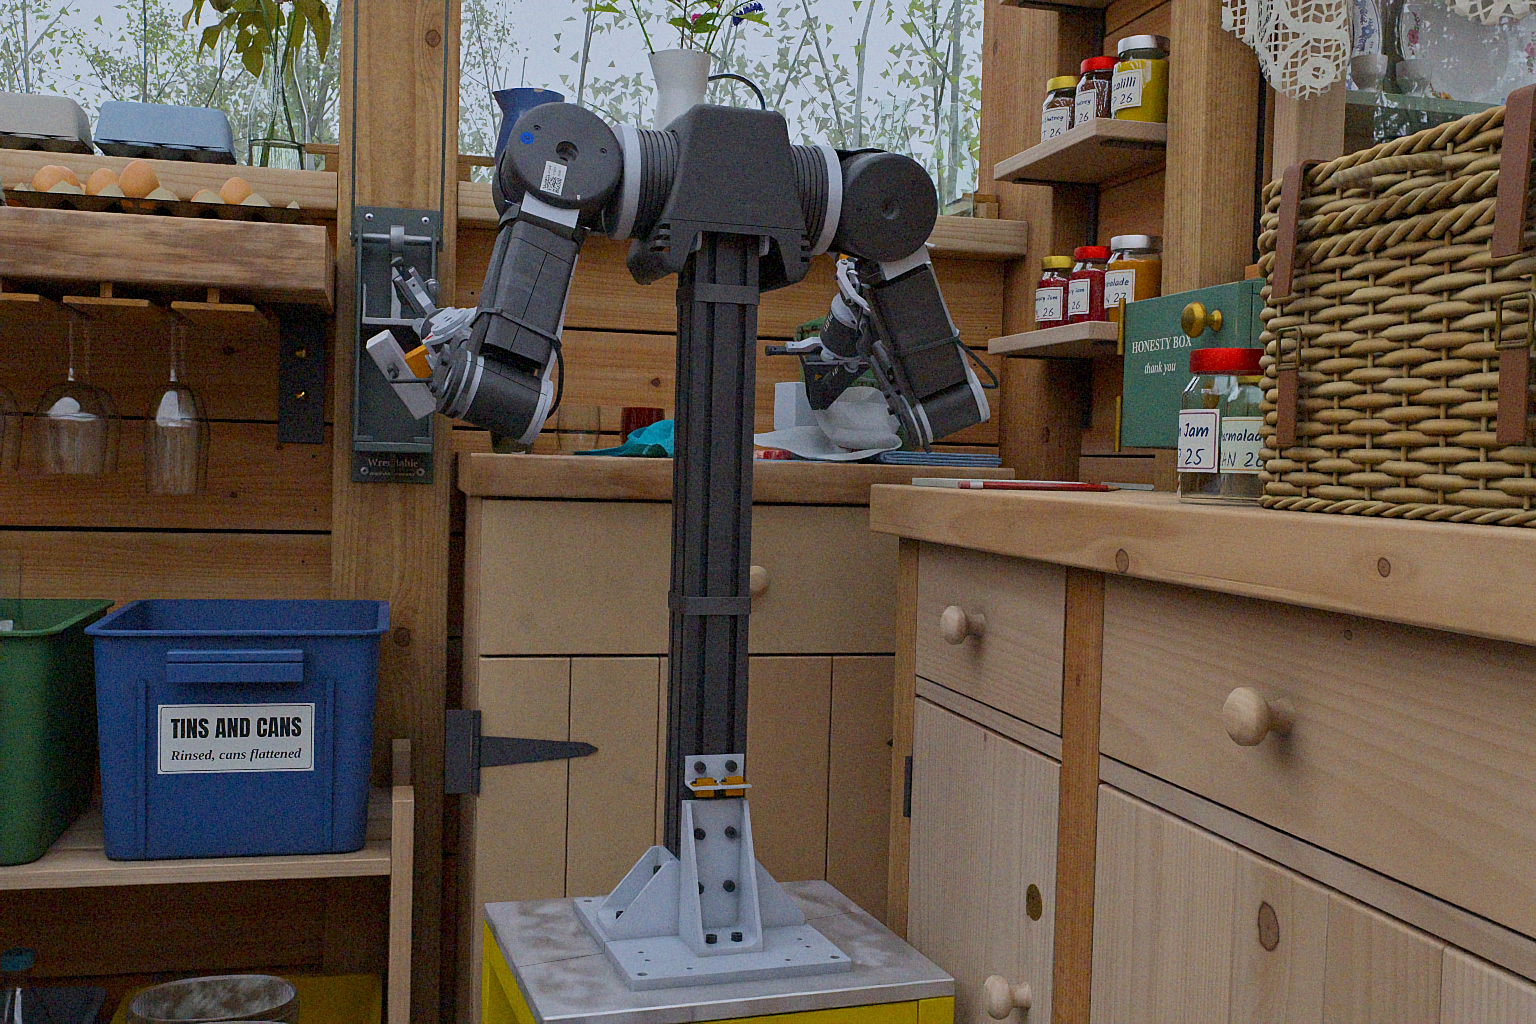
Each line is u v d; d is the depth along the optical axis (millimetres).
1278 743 886
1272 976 887
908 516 1436
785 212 1356
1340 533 784
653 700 1654
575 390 2012
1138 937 1045
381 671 1883
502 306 1251
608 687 1641
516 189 1302
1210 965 953
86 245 1520
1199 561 919
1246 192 1650
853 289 1600
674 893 1374
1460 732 736
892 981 1299
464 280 1968
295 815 1537
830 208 1377
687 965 1296
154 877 1489
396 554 1882
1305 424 885
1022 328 2090
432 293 1541
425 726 1899
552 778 1630
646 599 1648
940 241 2046
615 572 1639
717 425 1370
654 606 1651
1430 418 779
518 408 1248
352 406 1859
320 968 1992
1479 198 937
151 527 1888
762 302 2067
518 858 1624
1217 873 947
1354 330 841
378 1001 1763
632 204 1321
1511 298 701
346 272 1854
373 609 1835
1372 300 822
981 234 2060
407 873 1549
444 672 1902
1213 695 956
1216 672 953
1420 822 763
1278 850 887
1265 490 951
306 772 1536
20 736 1466
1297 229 877
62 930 1881
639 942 1353
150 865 1493
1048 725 1193
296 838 1540
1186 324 1406
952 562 1403
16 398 1844
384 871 1543
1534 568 651
